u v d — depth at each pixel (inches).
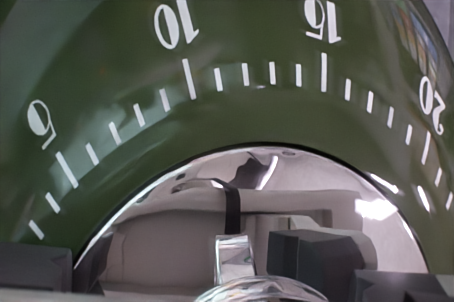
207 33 5.22
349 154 5.28
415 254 5.48
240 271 5.13
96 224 5.08
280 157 5.13
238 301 5.00
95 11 5.34
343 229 5.26
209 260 5.09
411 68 5.70
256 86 5.17
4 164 5.27
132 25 5.26
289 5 5.39
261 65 5.20
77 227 5.09
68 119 5.17
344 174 5.24
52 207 5.13
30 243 5.16
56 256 4.81
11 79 5.38
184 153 5.07
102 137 5.10
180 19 5.25
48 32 5.38
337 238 5.25
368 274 4.94
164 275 5.08
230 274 5.12
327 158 5.22
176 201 5.06
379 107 5.41
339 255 5.26
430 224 5.55
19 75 5.36
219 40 5.21
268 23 5.30
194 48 5.19
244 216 5.10
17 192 5.21
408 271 5.47
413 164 5.49
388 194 5.38
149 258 5.07
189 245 5.08
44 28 5.40
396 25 5.76
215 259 5.10
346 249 5.27
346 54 5.41
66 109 5.19
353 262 5.30
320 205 5.20
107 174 5.08
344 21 5.50
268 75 5.19
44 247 4.92
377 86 5.45
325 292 5.26
